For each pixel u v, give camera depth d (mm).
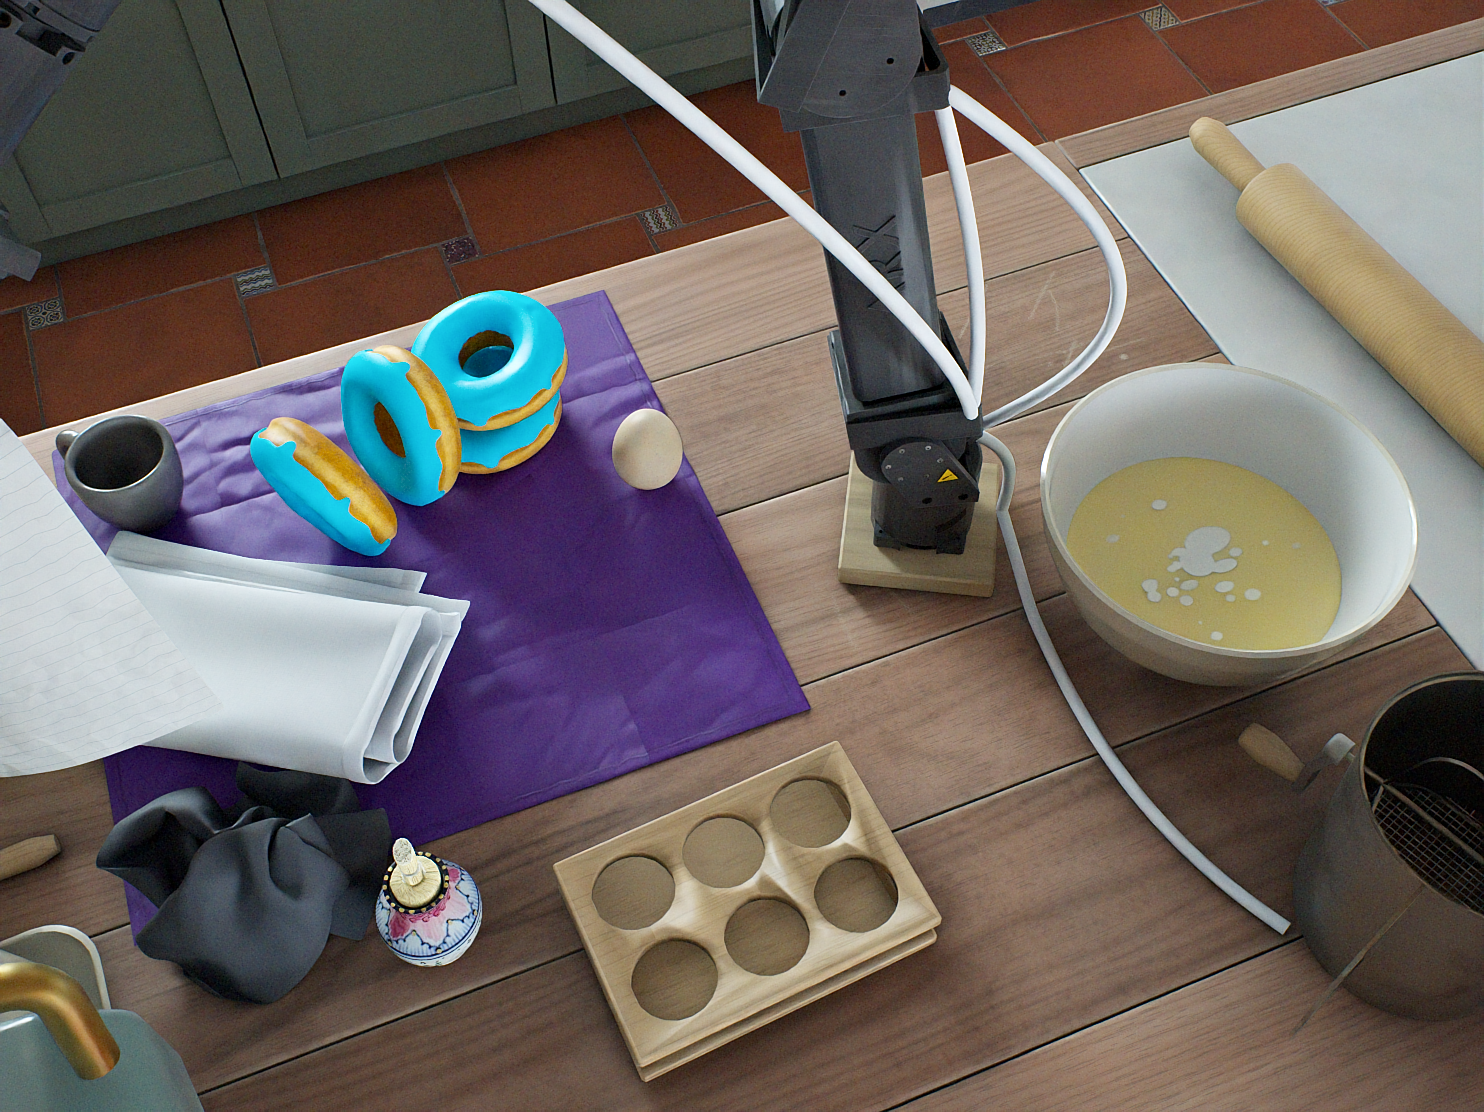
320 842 767
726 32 2466
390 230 2439
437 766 842
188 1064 750
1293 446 885
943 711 857
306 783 806
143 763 847
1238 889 784
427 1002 766
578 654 883
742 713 858
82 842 821
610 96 2558
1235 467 908
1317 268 1007
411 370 891
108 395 2245
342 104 2312
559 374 936
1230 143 1077
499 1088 741
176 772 843
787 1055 747
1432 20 2703
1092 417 875
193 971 774
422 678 818
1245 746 796
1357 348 1012
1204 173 1115
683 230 2426
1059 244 1075
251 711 797
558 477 959
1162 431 904
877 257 705
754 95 2618
